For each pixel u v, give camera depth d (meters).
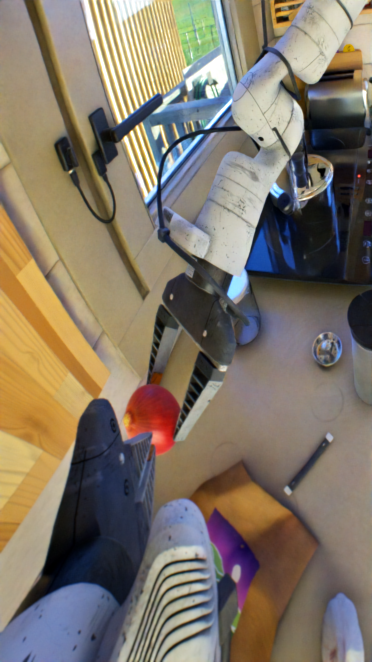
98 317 0.405
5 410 0.250
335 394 0.485
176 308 0.326
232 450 0.429
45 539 0.298
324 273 0.619
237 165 0.335
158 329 0.335
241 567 0.288
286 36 0.365
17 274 0.273
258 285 0.711
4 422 0.249
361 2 0.370
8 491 0.252
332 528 0.321
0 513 0.248
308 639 0.249
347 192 0.814
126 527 0.129
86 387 0.351
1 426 0.247
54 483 0.307
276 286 0.700
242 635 0.253
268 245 0.714
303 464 0.401
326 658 0.226
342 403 0.470
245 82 0.352
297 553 0.294
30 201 0.311
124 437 0.429
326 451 0.412
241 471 0.378
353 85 1.106
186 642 0.081
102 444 0.130
